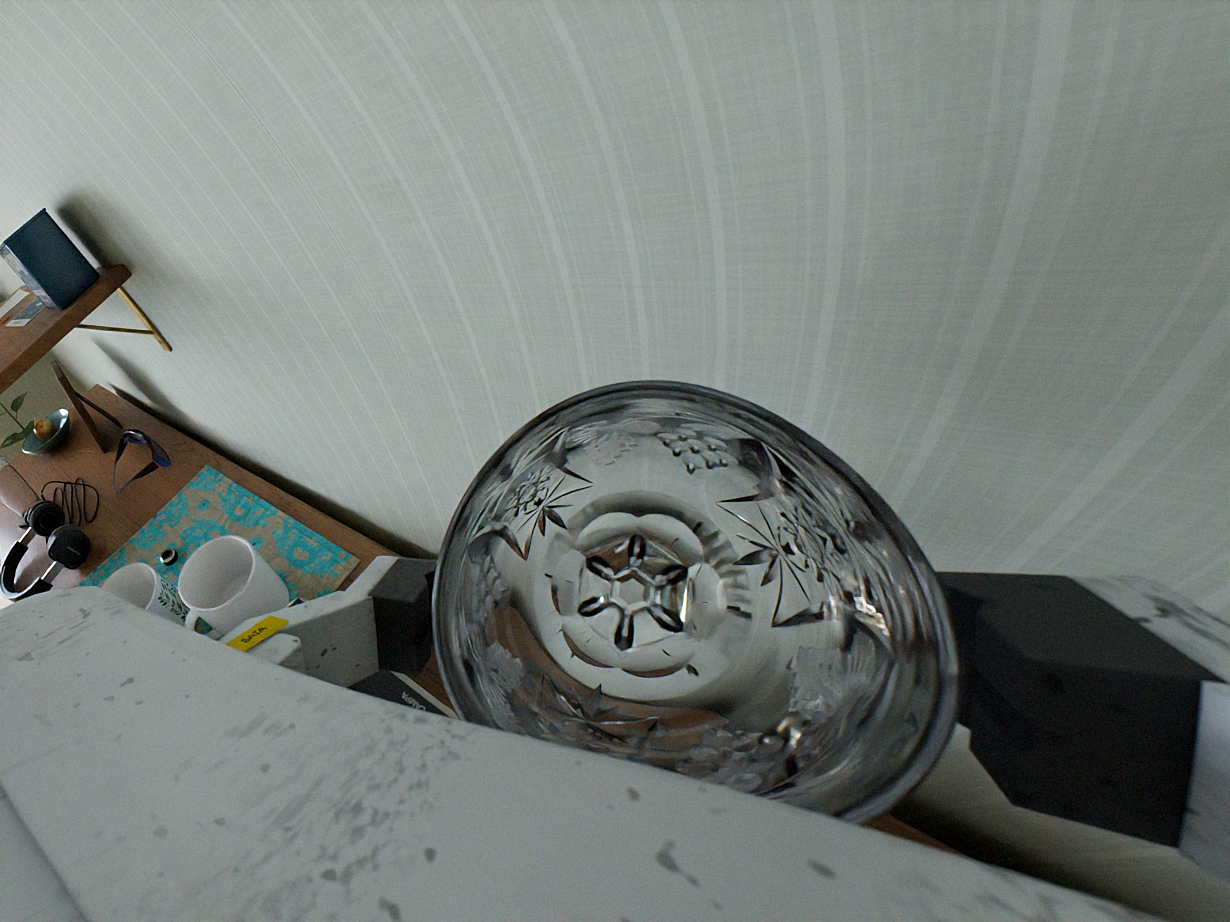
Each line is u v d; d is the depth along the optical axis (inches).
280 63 6.18
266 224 9.60
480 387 6.83
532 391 5.66
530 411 5.90
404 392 9.15
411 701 6.37
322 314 10.12
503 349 5.86
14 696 2.12
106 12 8.35
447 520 10.61
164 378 28.13
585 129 2.92
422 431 9.38
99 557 26.06
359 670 2.35
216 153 9.23
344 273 8.48
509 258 4.87
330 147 6.61
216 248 12.18
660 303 2.93
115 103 10.81
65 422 43.71
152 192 12.80
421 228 6.07
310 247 8.87
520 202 4.23
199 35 7.04
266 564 15.20
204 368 20.43
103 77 10.32
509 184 4.24
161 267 16.26
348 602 2.50
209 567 17.17
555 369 4.99
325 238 8.28
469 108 4.11
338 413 12.65
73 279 19.49
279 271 10.45
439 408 8.32
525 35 2.92
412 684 6.79
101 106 11.42
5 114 17.05
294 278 10.12
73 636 2.70
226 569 17.33
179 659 2.13
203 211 11.37
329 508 19.30
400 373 8.88
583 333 4.23
